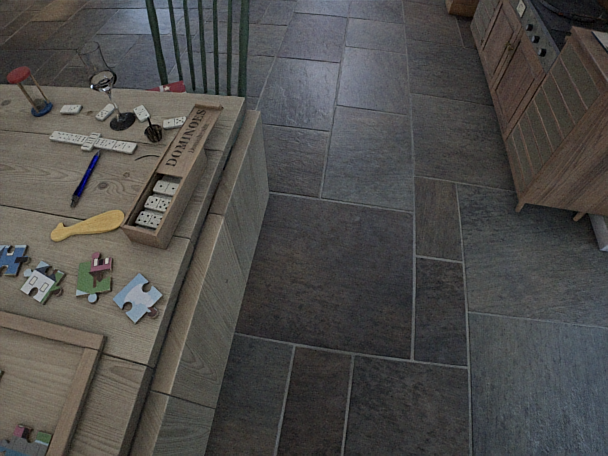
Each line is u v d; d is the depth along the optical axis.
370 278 1.335
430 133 1.764
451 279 1.327
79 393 0.418
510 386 1.100
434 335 1.209
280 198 1.541
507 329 1.211
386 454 1.004
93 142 0.676
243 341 1.208
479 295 1.287
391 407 1.082
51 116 0.739
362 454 1.006
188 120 0.658
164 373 0.480
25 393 0.421
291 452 1.013
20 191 0.620
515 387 1.098
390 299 1.288
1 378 0.430
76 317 0.488
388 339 1.206
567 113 1.080
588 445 0.983
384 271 1.350
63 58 2.231
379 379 1.132
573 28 1.059
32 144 0.690
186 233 0.568
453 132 1.771
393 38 2.280
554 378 1.106
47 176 0.639
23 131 0.716
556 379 1.104
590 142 1.057
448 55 2.179
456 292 1.297
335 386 1.123
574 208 1.340
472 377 1.123
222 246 0.641
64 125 0.720
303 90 1.949
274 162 1.654
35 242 0.558
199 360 0.583
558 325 1.210
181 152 0.608
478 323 1.227
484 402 1.077
